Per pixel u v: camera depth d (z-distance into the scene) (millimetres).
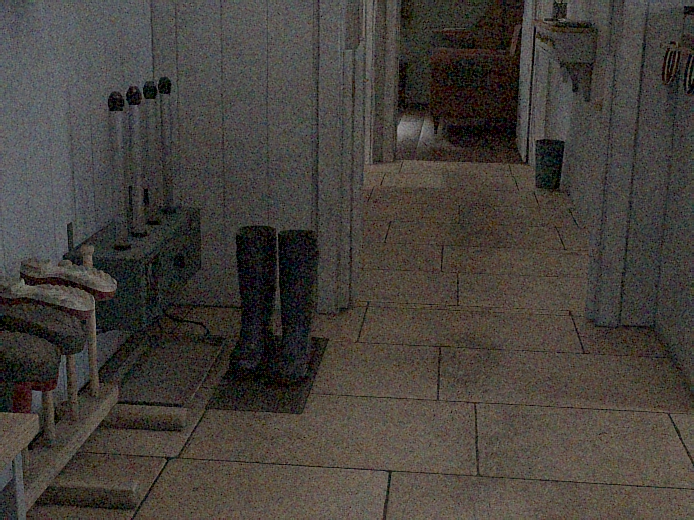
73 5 2751
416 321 3586
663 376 3114
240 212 3600
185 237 3185
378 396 2926
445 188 5970
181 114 3529
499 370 3140
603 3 4749
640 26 3287
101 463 2490
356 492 2369
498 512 2289
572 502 2340
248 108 3501
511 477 2456
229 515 2257
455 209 5404
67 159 2754
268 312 3104
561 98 6411
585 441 2657
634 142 3387
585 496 2368
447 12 10027
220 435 2656
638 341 3420
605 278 3512
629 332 3509
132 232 2954
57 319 1949
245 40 3442
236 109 3506
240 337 3086
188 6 3431
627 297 3540
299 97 3474
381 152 6821
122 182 2763
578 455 2576
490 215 5276
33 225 2546
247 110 3503
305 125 3496
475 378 3072
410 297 3861
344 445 2610
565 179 6000
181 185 3595
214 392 2911
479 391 2973
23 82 2451
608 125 3425
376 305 3758
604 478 2457
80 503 2279
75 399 2484
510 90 7942
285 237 2994
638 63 3317
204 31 3447
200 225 3372
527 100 6767
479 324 3565
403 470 2482
